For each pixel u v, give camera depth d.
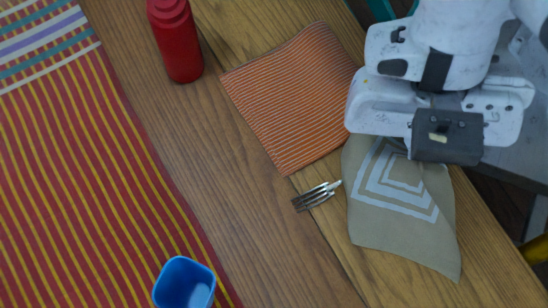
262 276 0.799
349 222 0.809
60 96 0.879
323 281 0.797
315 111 0.866
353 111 0.701
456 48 0.596
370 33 0.664
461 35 0.588
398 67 0.636
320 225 0.821
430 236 0.799
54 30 0.913
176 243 0.811
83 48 0.904
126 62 0.899
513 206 1.600
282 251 0.809
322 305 0.787
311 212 0.826
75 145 0.855
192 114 0.872
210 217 0.824
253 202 0.831
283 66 0.888
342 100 0.856
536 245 0.877
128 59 0.900
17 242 0.812
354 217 0.803
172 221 0.820
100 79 0.887
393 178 0.789
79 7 0.926
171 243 0.811
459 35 0.588
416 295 0.791
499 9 0.570
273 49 0.900
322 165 0.847
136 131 0.862
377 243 0.806
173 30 0.749
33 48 0.904
